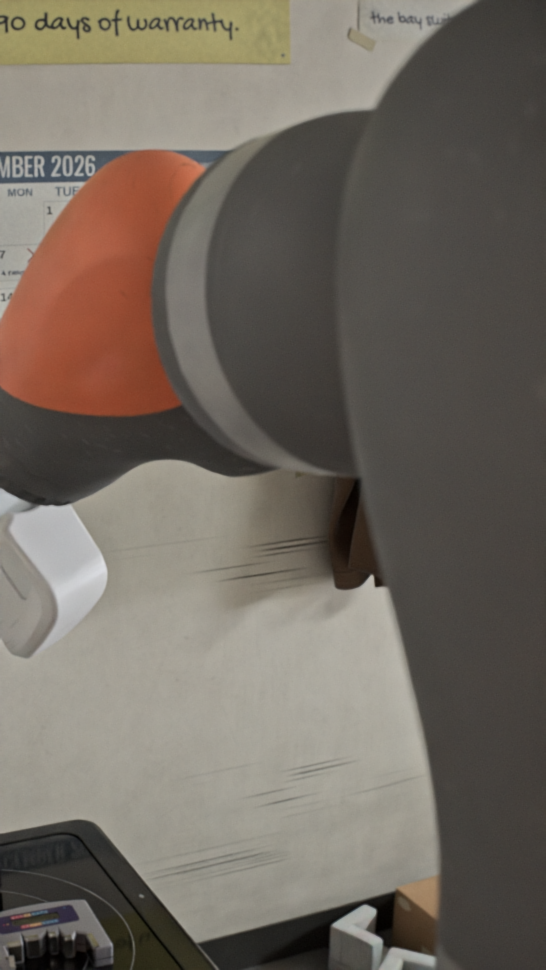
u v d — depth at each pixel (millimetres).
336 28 2421
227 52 2347
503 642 271
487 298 255
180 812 2704
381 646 2796
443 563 278
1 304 2308
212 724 2681
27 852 1343
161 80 2319
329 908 2921
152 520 2520
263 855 2813
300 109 2433
